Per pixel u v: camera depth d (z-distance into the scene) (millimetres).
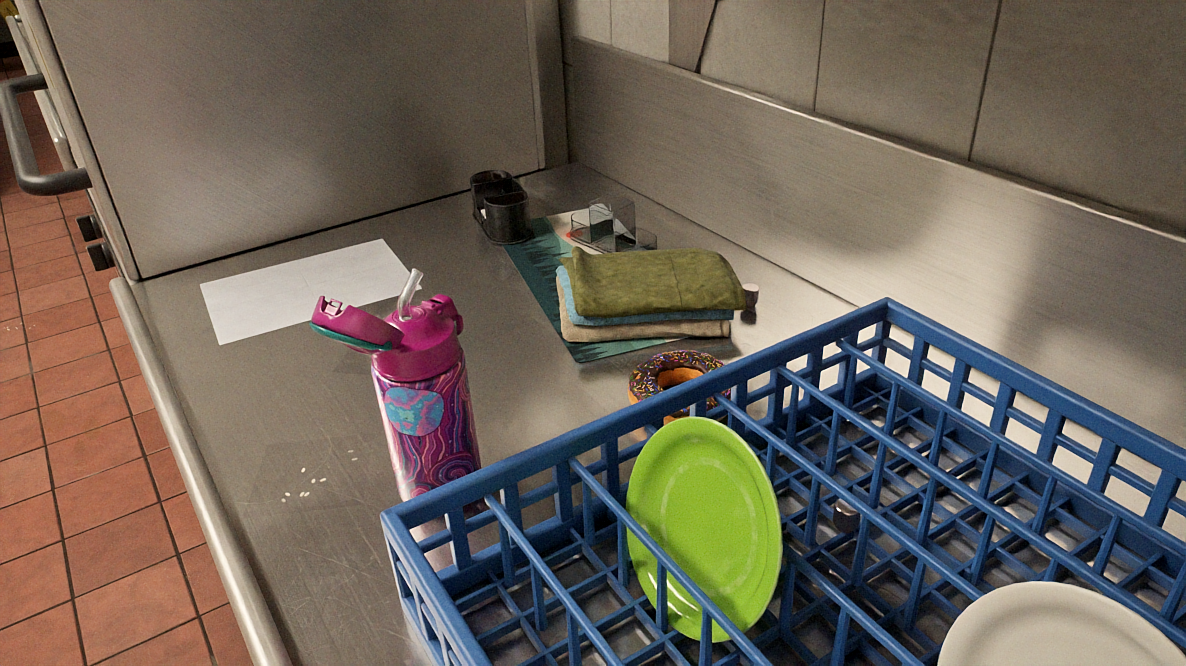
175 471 2115
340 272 1099
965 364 737
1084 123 721
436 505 593
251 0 1035
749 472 554
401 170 1239
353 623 626
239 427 830
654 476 627
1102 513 667
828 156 938
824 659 569
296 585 658
